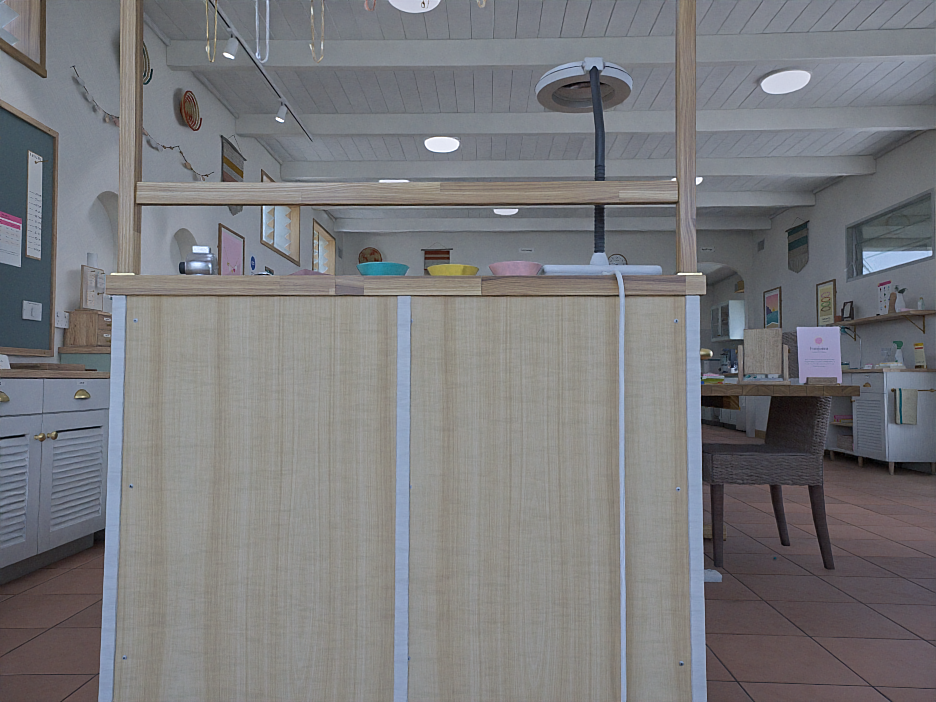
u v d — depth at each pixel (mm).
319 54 4446
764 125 5553
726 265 9757
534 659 894
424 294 910
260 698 902
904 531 3584
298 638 904
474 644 897
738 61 4381
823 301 7679
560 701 891
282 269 6941
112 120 3831
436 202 931
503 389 910
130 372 925
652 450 901
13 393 2576
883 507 4261
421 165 6833
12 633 2115
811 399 2928
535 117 5606
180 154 4659
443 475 907
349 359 917
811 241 7996
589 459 903
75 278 3483
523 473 905
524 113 5610
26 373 2646
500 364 912
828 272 7601
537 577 898
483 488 905
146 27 4222
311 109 5578
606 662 892
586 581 897
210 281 919
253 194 939
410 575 903
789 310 8553
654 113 5581
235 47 3958
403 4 3888
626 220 9162
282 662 903
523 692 893
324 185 937
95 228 3907
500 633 897
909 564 2938
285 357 920
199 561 911
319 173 6857
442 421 910
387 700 897
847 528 3635
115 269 4085
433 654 898
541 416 907
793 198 7917
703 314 13546
